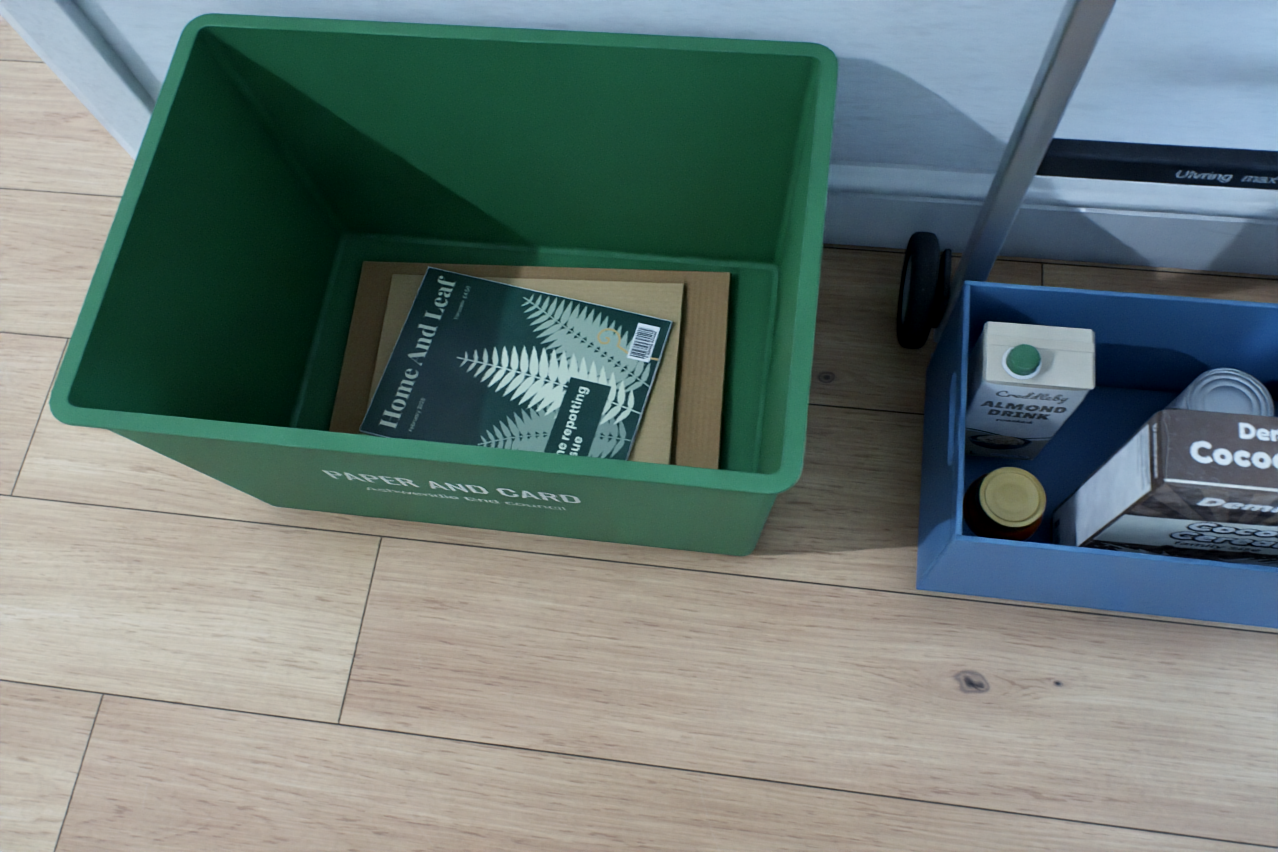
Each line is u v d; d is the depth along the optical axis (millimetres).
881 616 1028
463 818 991
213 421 792
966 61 902
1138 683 987
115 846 1006
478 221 1167
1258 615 950
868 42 896
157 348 912
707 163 1020
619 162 1036
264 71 981
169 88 911
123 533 1121
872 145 1030
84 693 1062
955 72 917
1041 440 1004
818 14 872
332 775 1014
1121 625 1007
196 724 1042
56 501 1140
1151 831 941
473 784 1001
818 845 958
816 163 833
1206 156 774
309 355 1170
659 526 955
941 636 1017
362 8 937
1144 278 1135
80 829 1014
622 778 992
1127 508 818
